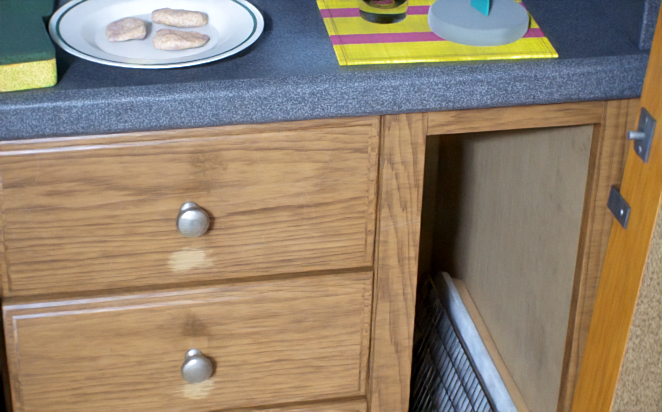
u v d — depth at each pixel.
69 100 1.203
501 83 1.273
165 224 1.295
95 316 1.328
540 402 1.678
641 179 1.252
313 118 1.257
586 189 1.407
